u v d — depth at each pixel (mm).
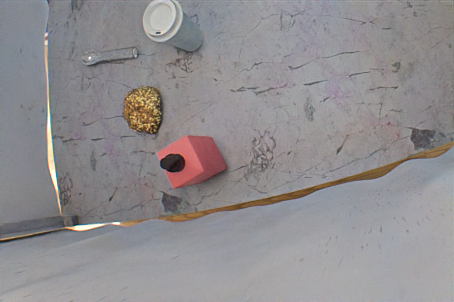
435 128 692
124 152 716
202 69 773
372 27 777
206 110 740
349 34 776
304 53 769
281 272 213
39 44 807
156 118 720
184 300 194
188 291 213
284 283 188
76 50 815
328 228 313
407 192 408
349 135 702
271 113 729
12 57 683
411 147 684
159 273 260
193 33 738
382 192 482
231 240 378
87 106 760
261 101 740
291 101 735
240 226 469
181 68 778
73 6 863
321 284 170
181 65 780
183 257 316
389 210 350
